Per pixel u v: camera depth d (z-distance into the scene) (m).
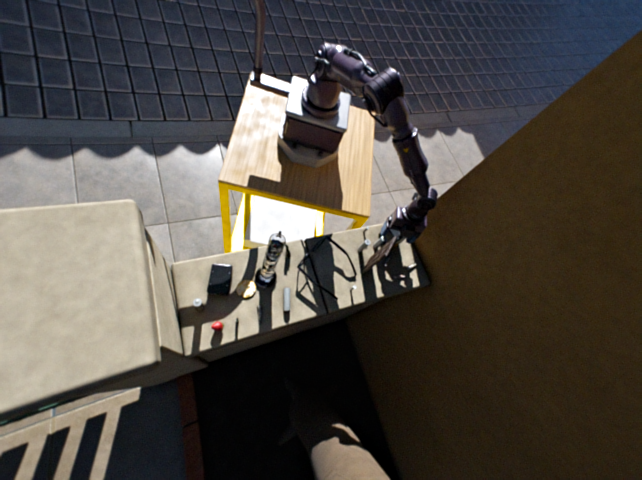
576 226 0.590
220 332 0.746
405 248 1.002
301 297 0.837
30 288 0.444
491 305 0.790
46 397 0.403
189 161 1.969
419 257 1.011
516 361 0.762
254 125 1.090
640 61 0.492
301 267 0.874
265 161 1.038
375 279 0.923
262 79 0.948
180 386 1.370
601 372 0.610
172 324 0.646
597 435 0.646
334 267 0.903
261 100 1.149
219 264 0.791
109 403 1.374
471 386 0.917
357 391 1.591
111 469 1.299
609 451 0.636
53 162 1.743
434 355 1.044
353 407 1.554
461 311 0.888
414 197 0.915
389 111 0.628
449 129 2.834
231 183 0.969
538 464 0.780
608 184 0.540
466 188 0.789
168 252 1.695
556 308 0.651
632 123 0.506
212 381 1.438
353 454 0.621
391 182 2.373
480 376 0.877
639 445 0.592
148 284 0.494
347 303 0.866
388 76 0.606
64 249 0.474
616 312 0.567
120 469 1.305
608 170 0.537
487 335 0.822
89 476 1.279
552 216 0.621
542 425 0.743
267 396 1.470
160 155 1.931
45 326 0.430
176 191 1.859
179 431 1.393
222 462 1.334
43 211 0.489
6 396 0.396
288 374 1.536
